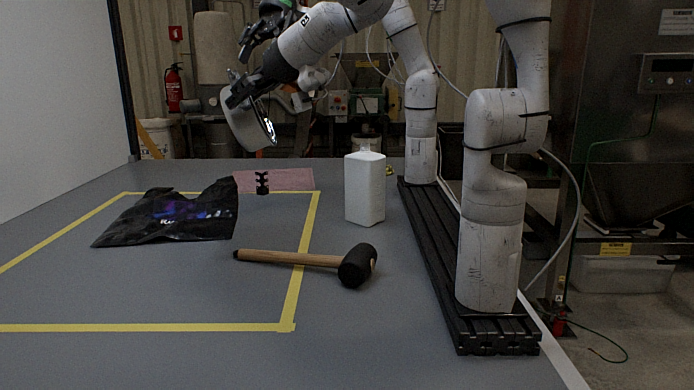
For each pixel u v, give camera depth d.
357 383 0.605
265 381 0.611
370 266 0.861
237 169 1.753
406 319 0.750
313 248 1.029
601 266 2.382
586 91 1.755
